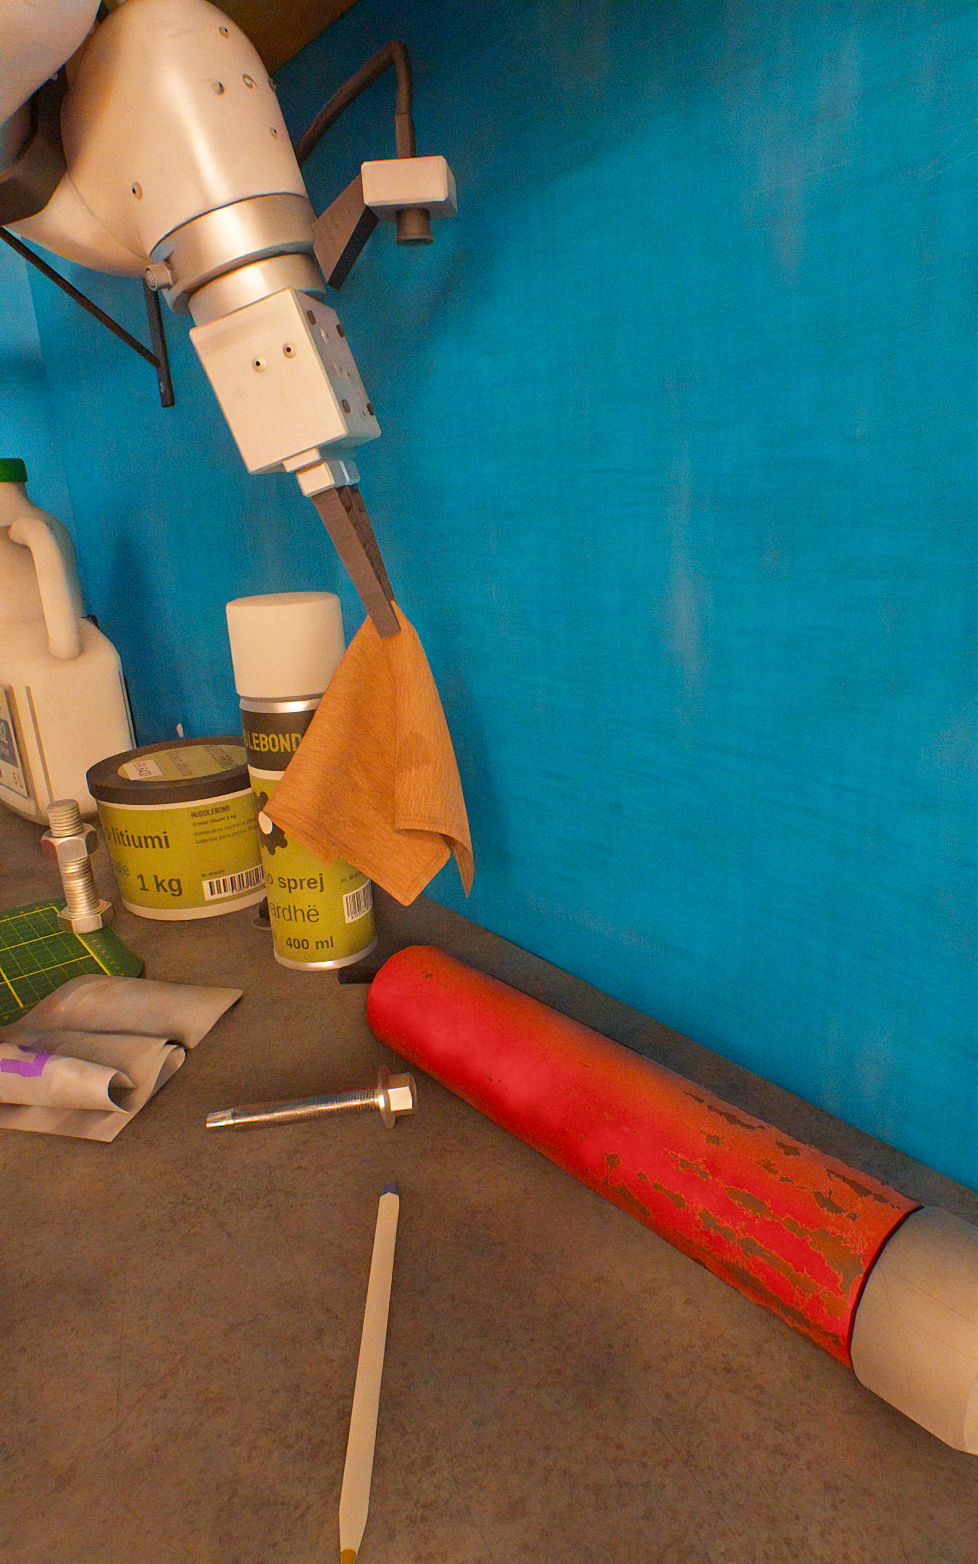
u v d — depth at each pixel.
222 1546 0.259
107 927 0.640
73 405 1.063
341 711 0.486
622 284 0.410
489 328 0.484
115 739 0.861
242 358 0.412
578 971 0.552
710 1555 0.250
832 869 0.394
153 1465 0.282
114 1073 0.422
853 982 0.399
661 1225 0.330
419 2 0.469
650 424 0.415
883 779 0.365
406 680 0.478
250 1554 0.256
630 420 0.424
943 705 0.339
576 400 0.447
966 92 0.289
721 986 0.462
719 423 0.387
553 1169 0.394
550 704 0.515
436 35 0.465
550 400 0.461
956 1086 0.371
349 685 0.487
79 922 0.628
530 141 0.433
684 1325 0.318
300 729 0.525
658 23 0.366
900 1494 0.262
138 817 0.622
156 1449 0.286
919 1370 0.258
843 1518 0.257
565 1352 0.311
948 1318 0.257
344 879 0.561
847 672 0.367
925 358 0.316
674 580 0.425
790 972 0.425
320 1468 0.278
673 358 0.397
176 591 0.939
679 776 0.451
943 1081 0.375
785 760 0.400
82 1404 0.302
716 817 0.438
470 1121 0.427
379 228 0.538
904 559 0.338
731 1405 0.290
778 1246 0.294
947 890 0.355
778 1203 0.300
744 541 0.391
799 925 0.415
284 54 0.560
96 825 0.854
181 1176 0.402
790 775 0.400
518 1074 0.385
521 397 0.477
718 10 0.346
